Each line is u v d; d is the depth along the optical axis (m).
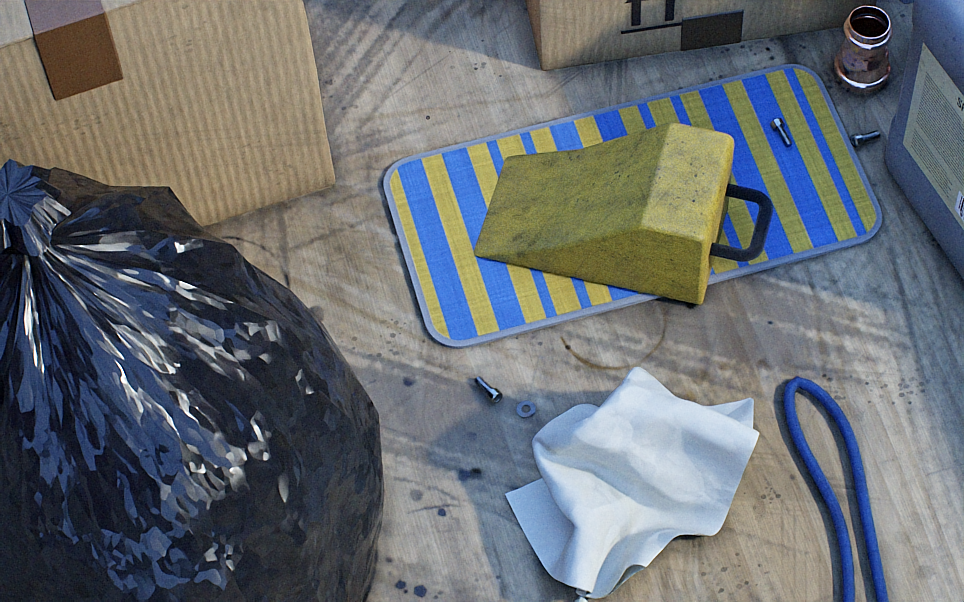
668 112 1.550
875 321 1.456
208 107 1.407
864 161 1.526
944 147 1.407
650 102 1.556
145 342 1.137
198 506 1.140
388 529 1.387
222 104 1.410
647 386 1.343
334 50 1.597
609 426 1.326
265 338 1.190
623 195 1.430
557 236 1.456
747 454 1.326
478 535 1.383
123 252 1.161
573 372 1.444
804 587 1.354
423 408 1.433
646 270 1.442
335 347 1.307
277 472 1.175
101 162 1.414
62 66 1.319
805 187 1.512
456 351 1.456
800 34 1.589
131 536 1.137
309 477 1.209
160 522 1.136
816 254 1.483
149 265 1.170
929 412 1.417
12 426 1.130
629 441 1.331
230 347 1.174
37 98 1.337
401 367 1.451
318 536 1.224
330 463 1.229
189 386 1.144
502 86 1.573
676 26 1.558
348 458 1.253
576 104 1.562
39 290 1.128
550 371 1.445
